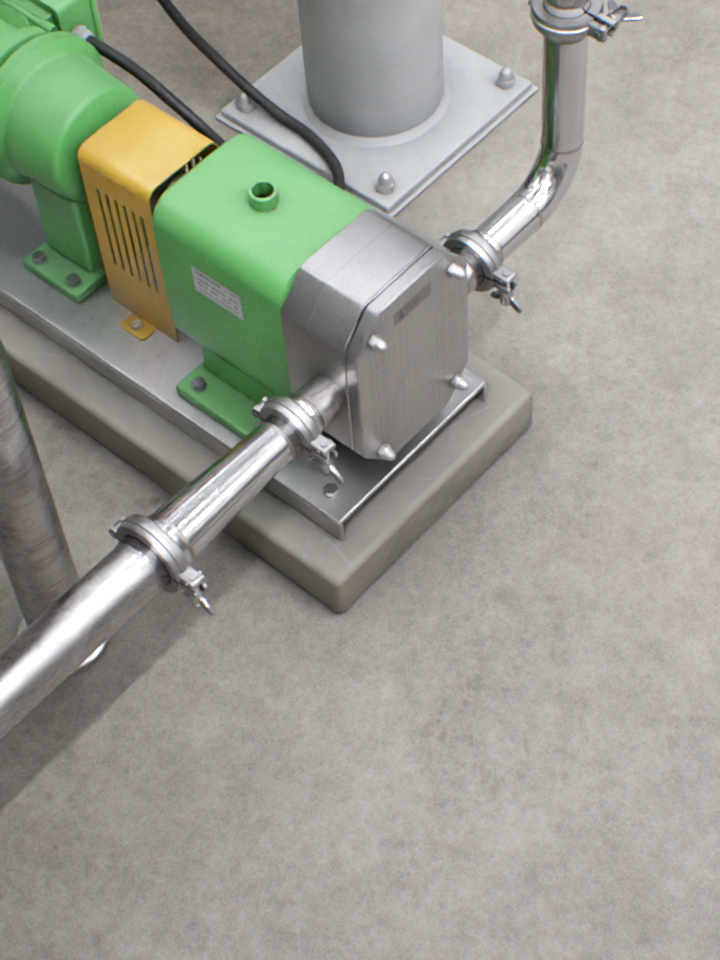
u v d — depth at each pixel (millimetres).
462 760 1751
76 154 1846
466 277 1723
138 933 1671
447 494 1887
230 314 1765
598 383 1998
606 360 2015
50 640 1551
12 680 1532
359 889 1683
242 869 1700
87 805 1746
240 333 1777
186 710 1798
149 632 1851
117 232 1869
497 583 1861
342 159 2191
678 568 1859
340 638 1834
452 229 2138
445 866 1691
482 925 1657
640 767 1736
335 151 2199
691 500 1905
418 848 1702
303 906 1677
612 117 2227
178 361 1931
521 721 1771
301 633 1840
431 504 1870
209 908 1681
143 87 2302
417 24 2087
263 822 1726
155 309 1927
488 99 2234
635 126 2216
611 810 1713
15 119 1847
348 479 1833
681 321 2041
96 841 1724
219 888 1691
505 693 1789
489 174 2184
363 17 2054
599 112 2233
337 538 1830
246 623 1850
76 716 1801
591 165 2183
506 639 1823
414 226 2144
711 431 1953
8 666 1538
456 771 1745
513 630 1829
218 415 1871
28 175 1889
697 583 1848
